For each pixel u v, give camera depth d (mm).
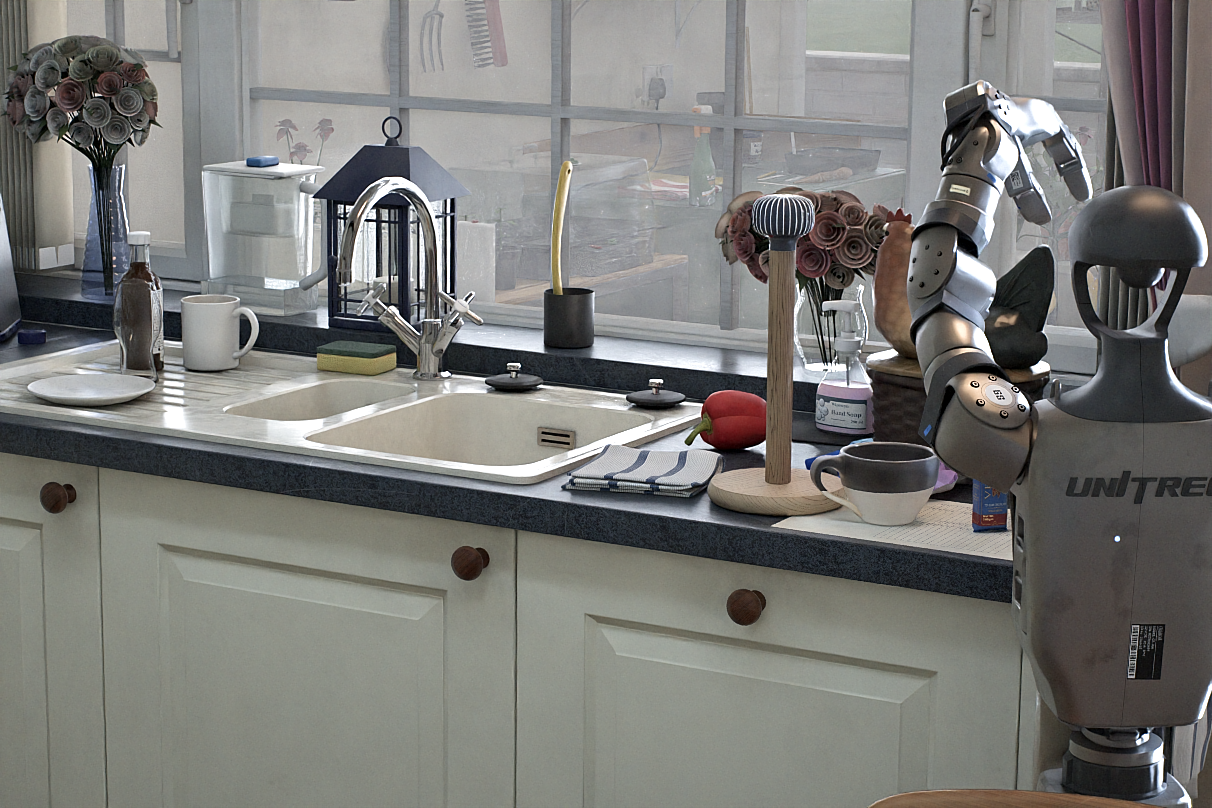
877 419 3206
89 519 3343
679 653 2952
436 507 3040
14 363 3700
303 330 3841
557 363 3637
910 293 2544
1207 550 2382
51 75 3926
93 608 3364
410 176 3748
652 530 2903
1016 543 2462
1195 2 2994
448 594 3089
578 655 3013
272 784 3267
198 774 3323
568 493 2994
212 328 3694
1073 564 2378
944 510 2931
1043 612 2394
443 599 3104
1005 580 2706
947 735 2800
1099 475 2360
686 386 3543
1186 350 3039
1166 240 2329
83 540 3354
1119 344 2387
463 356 3711
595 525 2938
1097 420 2364
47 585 3397
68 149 4174
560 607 3015
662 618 2950
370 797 3195
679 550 2890
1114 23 3051
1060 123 2701
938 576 2742
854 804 2869
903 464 2819
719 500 2923
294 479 3135
